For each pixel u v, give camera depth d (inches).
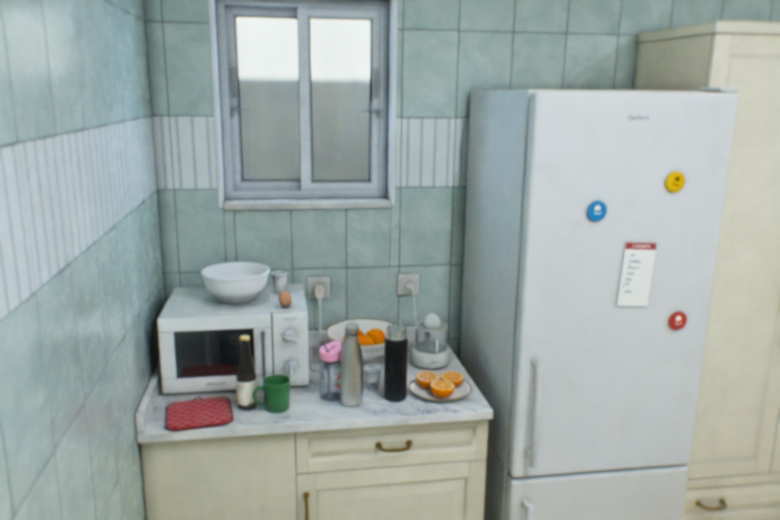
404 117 95.51
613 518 86.17
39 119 47.25
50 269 48.54
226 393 85.01
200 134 91.54
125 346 70.90
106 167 65.17
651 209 76.64
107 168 65.54
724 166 76.81
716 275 88.96
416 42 93.24
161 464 77.59
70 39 55.01
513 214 79.10
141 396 78.19
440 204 99.40
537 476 83.61
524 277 76.35
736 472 97.22
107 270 64.39
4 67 41.46
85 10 59.69
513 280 79.73
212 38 88.79
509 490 83.38
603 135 73.57
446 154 97.72
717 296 89.75
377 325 97.72
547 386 80.00
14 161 42.53
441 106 95.93
